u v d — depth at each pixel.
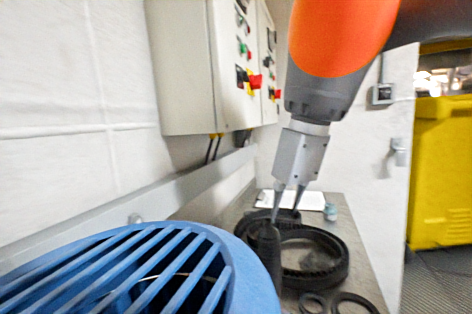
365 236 1.005
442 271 1.505
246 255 0.154
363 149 0.938
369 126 0.913
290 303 0.413
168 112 0.429
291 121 0.306
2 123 0.219
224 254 0.152
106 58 0.330
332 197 0.923
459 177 1.475
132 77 0.377
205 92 0.390
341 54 0.230
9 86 0.225
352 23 0.215
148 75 0.414
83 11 0.297
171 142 0.479
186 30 0.380
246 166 1.008
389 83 0.829
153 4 0.394
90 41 0.305
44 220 0.253
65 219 0.274
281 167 0.315
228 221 0.754
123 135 0.359
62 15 0.273
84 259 0.157
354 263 0.510
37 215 0.247
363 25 0.215
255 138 1.110
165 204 0.390
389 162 0.911
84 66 0.298
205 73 0.383
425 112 1.309
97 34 0.317
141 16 0.398
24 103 0.236
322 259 0.531
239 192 0.911
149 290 0.121
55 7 0.265
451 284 1.390
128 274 0.234
